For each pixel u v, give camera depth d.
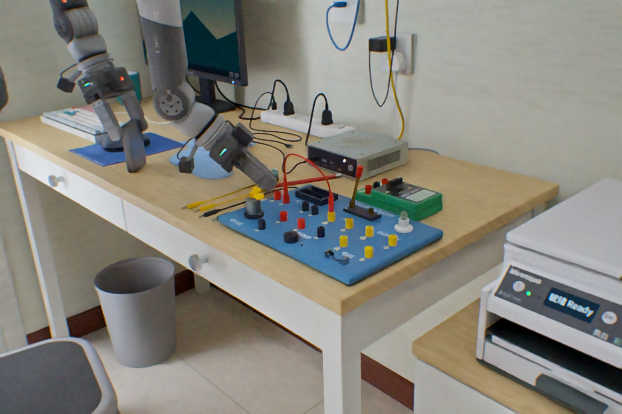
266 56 1.699
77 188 1.425
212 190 1.173
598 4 1.036
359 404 0.914
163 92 1.041
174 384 1.797
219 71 1.627
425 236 0.923
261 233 0.950
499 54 1.187
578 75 1.092
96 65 1.216
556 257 0.777
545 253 0.786
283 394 1.739
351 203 1.013
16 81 1.705
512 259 0.820
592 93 1.083
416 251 0.914
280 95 1.703
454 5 1.228
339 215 1.005
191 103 1.061
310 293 0.836
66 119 1.590
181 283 2.256
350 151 1.208
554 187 1.138
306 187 1.098
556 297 0.764
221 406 1.704
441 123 1.331
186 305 2.190
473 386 0.844
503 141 1.234
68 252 1.938
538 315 0.766
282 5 1.592
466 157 1.310
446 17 1.249
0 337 1.868
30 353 1.546
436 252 0.920
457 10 1.226
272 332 2.018
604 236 0.800
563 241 0.790
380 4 1.360
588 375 0.742
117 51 1.871
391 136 1.447
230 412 1.681
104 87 1.213
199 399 1.734
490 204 1.069
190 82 2.023
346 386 0.878
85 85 1.213
